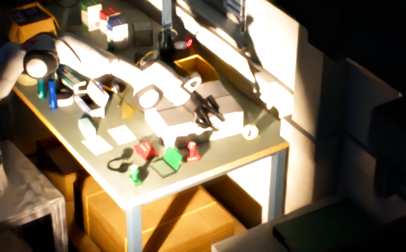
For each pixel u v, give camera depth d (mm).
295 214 3764
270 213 4215
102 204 4278
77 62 3664
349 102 3706
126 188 3741
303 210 3783
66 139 3979
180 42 4402
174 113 3950
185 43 4396
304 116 3753
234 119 3981
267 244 3629
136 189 3737
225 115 3951
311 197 3881
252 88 4238
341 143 3780
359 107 3665
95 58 3669
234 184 4615
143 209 4256
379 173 856
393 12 851
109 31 4493
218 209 4263
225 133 3999
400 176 848
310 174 3836
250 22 4099
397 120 816
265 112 4149
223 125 3974
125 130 4032
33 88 4264
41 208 3929
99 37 4607
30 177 4060
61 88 4268
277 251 3601
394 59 836
